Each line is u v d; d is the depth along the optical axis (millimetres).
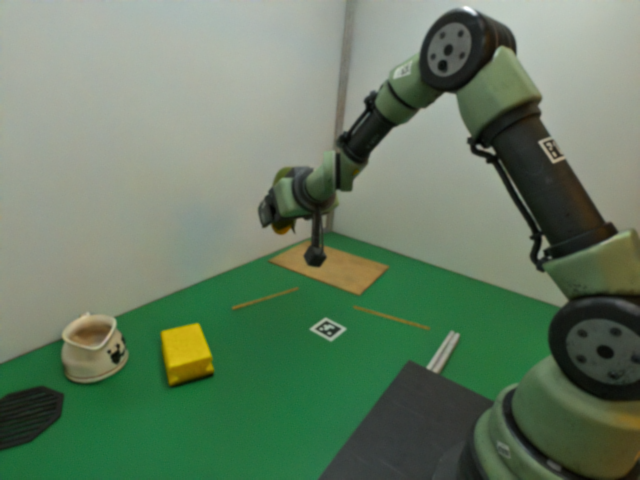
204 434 478
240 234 925
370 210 1157
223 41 716
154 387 545
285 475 435
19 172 508
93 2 518
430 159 993
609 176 763
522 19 779
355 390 576
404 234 1106
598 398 242
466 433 483
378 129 380
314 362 630
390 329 744
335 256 1062
